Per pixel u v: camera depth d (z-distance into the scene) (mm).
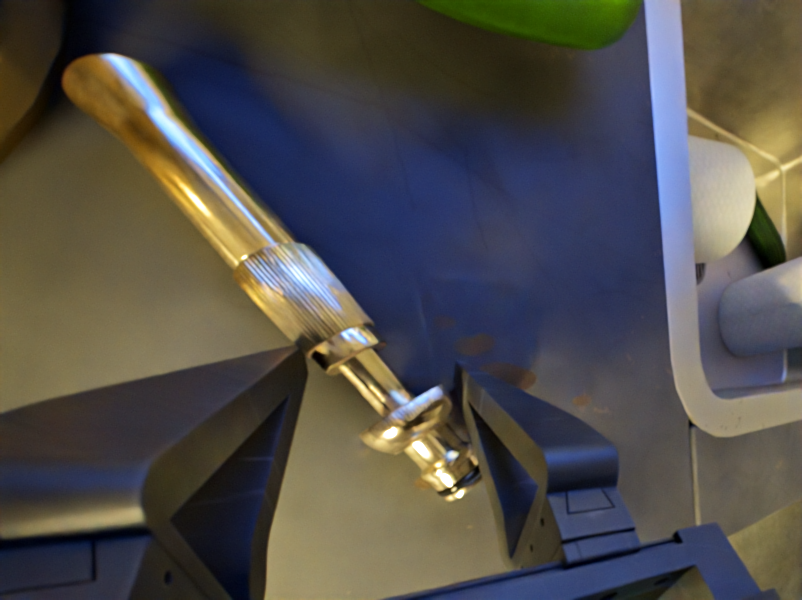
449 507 143
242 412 71
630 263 185
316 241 112
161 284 94
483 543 152
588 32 133
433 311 133
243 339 104
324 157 111
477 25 124
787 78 463
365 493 125
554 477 78
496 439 118
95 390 59
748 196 407
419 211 127
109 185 88
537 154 151
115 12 86
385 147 120
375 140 118
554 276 160
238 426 70
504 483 111
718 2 362
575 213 164
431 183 129
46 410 51
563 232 161
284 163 106
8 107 73
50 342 85
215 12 95
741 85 466
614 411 187
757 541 1951
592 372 177
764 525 1979
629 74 174
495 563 156
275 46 103
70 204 85
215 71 96
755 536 1934
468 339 141
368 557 128
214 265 100
